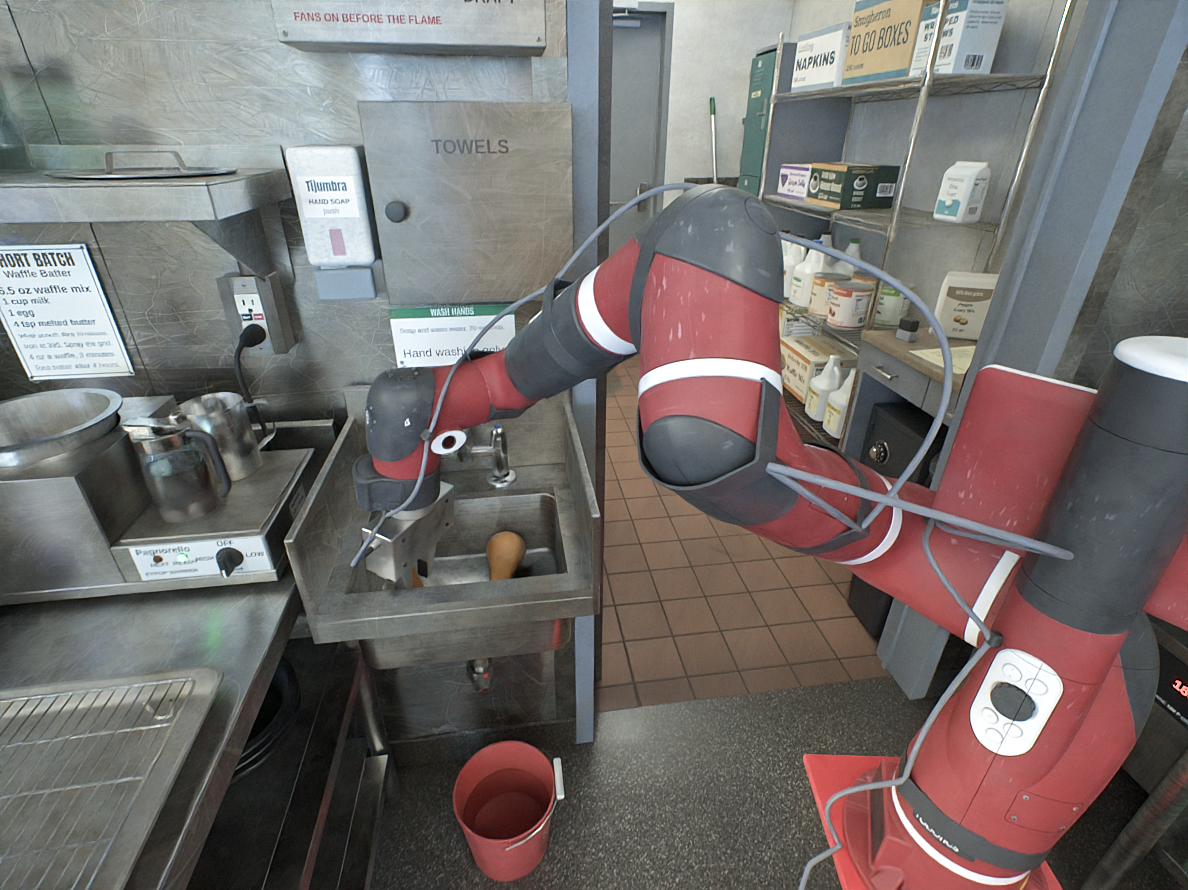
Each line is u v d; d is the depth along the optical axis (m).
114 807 0.508
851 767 0.762
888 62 2.162
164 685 0.608
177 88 0.767
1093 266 1.078
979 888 0.578
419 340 0.964
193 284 0.879
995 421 0.508
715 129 3.776
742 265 0.395
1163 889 1.221
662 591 2.014
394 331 0.951
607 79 0.982
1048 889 0.631
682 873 1.245
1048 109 1.943
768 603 1.964
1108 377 0.411
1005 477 0.513
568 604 0.792
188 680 0.592
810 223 3.223
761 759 1.473
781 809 1.364
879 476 0.578
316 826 0.839
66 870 0.438
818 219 3.219
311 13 0.680
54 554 0.687
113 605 0.727
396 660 0.834
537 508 1.030
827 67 2.529
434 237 0.784
